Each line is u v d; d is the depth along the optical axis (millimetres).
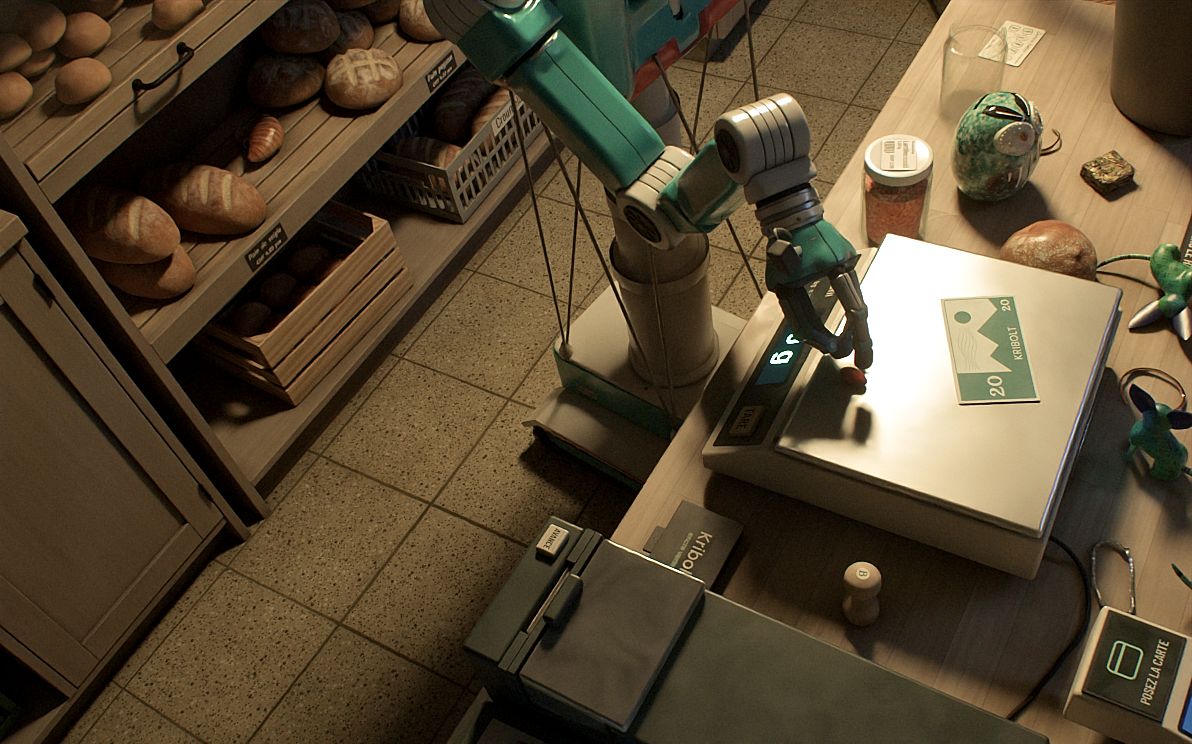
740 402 1089
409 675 2011
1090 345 1006
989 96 1213
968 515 921
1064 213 1249
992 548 950
